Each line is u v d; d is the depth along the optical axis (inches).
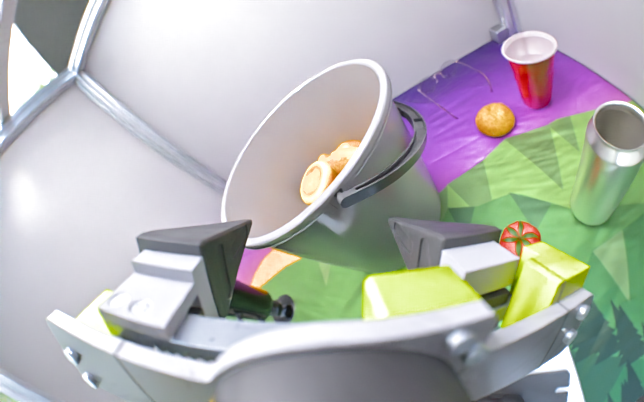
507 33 19.27
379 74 9.28
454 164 16.05
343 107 15.54
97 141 16.33
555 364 5.78
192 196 25.69
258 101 23.24
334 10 18.20
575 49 12.92
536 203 11.10
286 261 20.16
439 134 18.46
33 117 9.00
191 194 25.69
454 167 15.91
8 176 5.72
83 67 14.68
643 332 3.79
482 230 3.03
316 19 18.54
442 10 18.92
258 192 14.20
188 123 23.39
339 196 6.65
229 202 11.80
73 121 13.87
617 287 5.97
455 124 18.03
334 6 17.95
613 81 10.41
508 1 16.98
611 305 5.74
